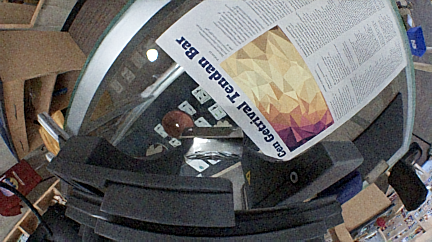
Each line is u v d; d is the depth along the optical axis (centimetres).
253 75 12.1
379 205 63.4
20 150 48.2
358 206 79.9
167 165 9.5
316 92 12.4
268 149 15.9
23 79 29.0
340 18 8.2
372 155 16.0
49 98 64.1
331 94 12.4
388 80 10.3
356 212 77.3
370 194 78.0
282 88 12.5
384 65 9.5
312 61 11.0
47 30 45.2
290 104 13.2
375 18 6.8
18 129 40.2
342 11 7.7
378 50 8.8
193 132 13.7
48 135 57.6
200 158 14.5
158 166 7.9
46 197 62.5
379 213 58.0
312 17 8.7
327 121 13.9
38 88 58.3
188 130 14.1
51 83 58.2
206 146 13.4
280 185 6.3
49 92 61.6
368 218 63.9
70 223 9.7
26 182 48.2
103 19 71.2
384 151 15.6
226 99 13.3
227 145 13.2
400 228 120.2
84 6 59.2
